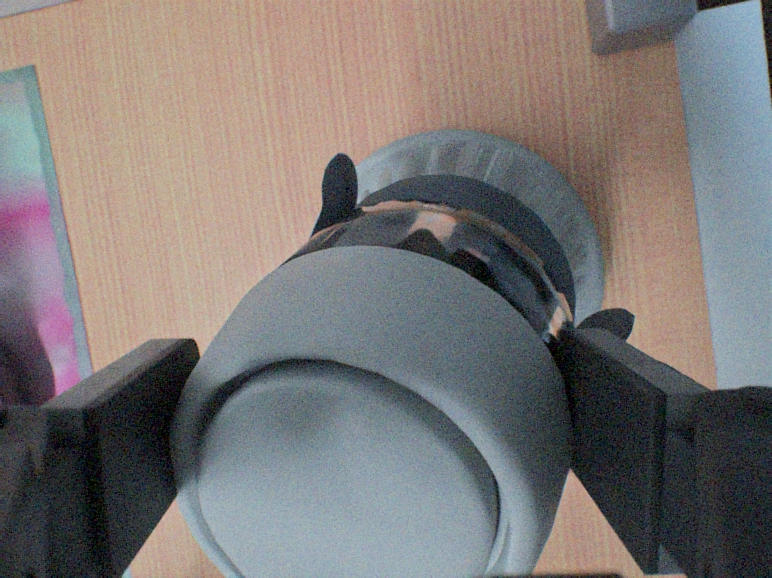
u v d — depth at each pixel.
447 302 0.082
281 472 0.079
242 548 0.087
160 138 0.236
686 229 0.215
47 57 0.239
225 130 0.233
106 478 0.068
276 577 0.087
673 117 0.213
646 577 0.228
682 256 0.216
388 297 0.080
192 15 0.231
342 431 0.075
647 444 0.068
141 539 0.077
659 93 0.213
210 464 0.084
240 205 0.235
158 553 0.251
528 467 0.075
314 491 0.078
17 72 0.240
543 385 0.085
